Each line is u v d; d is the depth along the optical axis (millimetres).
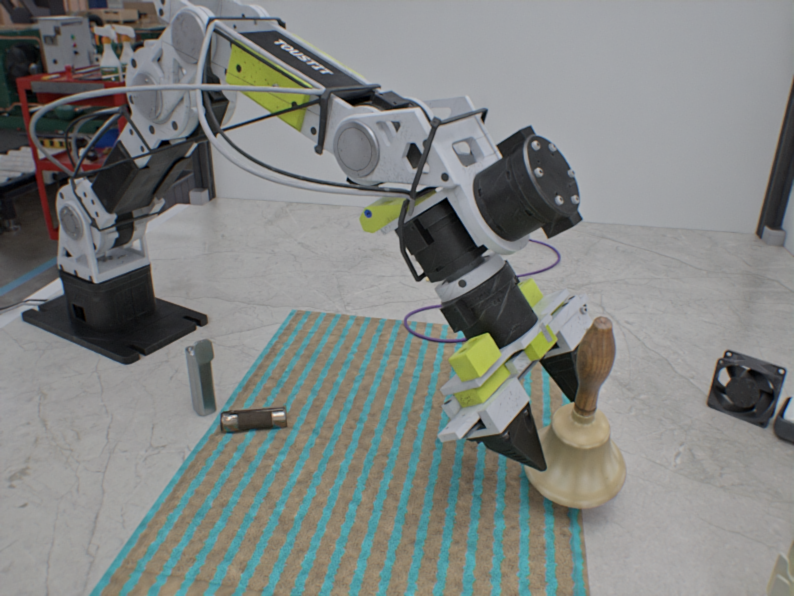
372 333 817
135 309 817
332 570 485
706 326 854
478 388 479
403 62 1170
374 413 665
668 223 1203
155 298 885
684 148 1145
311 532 519
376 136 476
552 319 535
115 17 10750
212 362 757
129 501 552
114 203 695
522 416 490
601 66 1115
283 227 1180
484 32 1126
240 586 471
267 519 531
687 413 677
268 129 1264
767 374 636
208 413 663
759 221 1165
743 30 1056
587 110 1148
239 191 1328
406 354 772
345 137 488
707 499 562
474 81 1162
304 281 967
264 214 1246
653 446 628
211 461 594
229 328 833
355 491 562
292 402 680
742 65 1076
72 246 767
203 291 931
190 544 505
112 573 479
